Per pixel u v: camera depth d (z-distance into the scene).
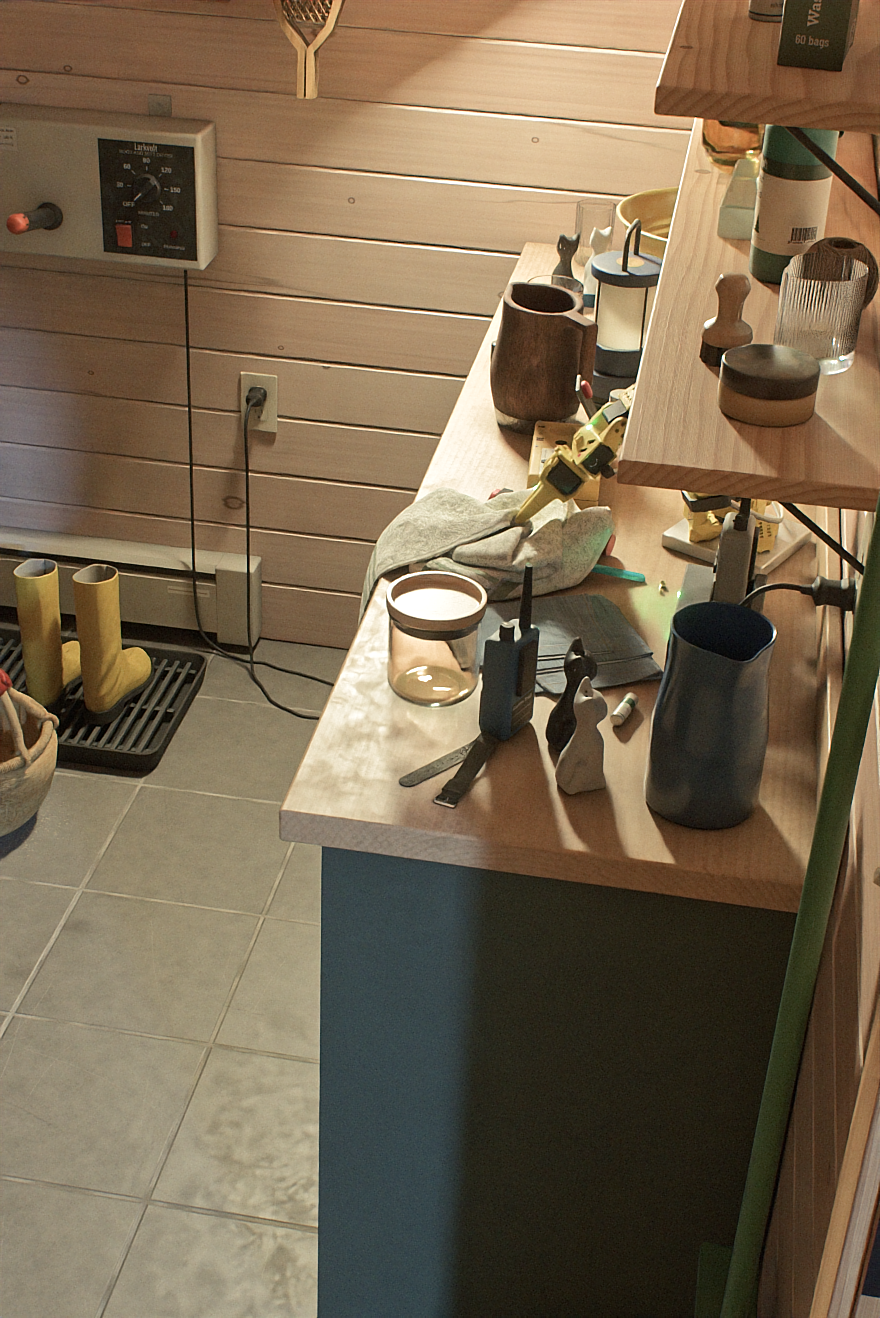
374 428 3.415
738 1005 1.748
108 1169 2.474
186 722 3.421
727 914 1.695
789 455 1.506
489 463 2.386
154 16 3.094
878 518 1.193
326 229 3.232
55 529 3.644
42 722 3.086
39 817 3.148
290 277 3.289
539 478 2.073
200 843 3.104
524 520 2.105
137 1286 2.311
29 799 3.034
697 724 1.656
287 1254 2.364
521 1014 1.800
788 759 1.820
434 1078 1.864
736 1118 1.821
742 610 1.693
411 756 1.796
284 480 3.499
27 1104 2.571
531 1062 1.830
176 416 3.470
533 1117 1.868
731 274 1.639
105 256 3.213
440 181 3.154
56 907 2.943
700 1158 1.856
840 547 1.640
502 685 1.789
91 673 3.280
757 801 1.735
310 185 3.196
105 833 3.117
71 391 3.482
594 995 1.772
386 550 2.147
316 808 1.715
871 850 1.423
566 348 2.410
